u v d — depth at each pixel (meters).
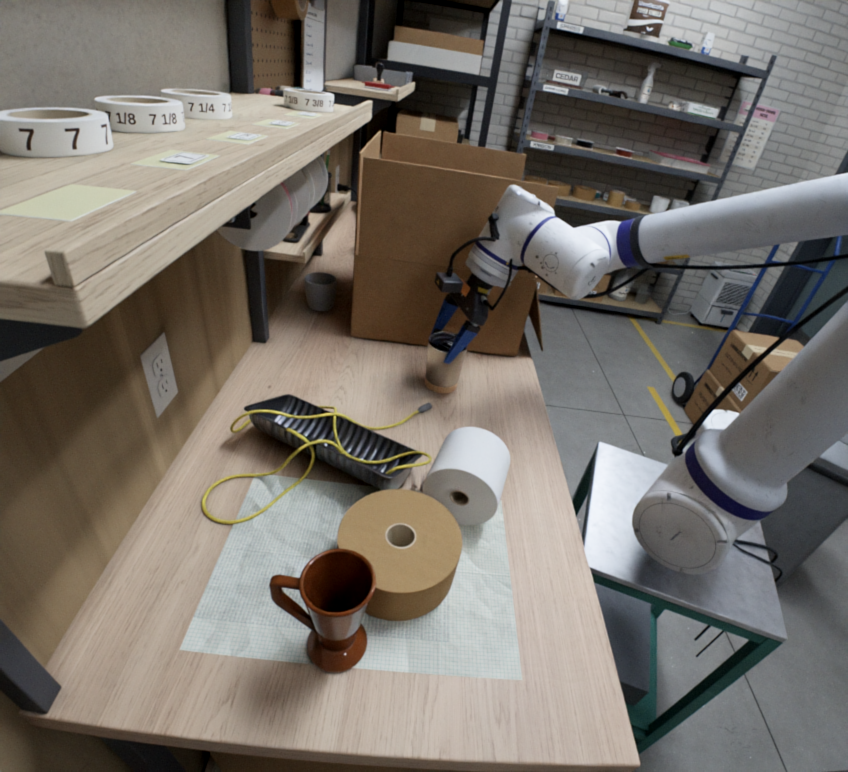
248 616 0.580
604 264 0.790
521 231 0.811
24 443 0.438
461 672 0.564
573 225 3.726
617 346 3.376
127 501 0.639
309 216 1.220
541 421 1.004
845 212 0.595
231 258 0.901
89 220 0.218
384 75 1.623
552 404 2.653
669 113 2.908
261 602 0.598
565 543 0.749
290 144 0.392
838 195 0.596
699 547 0.735
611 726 0.535
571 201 3.261
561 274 0.785
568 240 0.777
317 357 1.077
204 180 0.251
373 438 0.846
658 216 0.787
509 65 3.072
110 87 0.490
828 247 3.364
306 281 1.212
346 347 1.130
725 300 3.753
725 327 3.976
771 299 3.660
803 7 2.792
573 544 0.750
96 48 0.456
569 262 0.771
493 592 0.660
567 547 0.743
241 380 0.967
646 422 2.646
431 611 0.624
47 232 0.200
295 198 0.593
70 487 0.515
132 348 0.609
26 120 0.288
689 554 0.752
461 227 1.002
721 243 0.724
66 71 0.423
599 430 2.519
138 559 0.617
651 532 0.789
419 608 0.597
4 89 0.358
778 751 1.320
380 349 1.145
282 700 0.510
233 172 0.287
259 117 0.566
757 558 1.000
